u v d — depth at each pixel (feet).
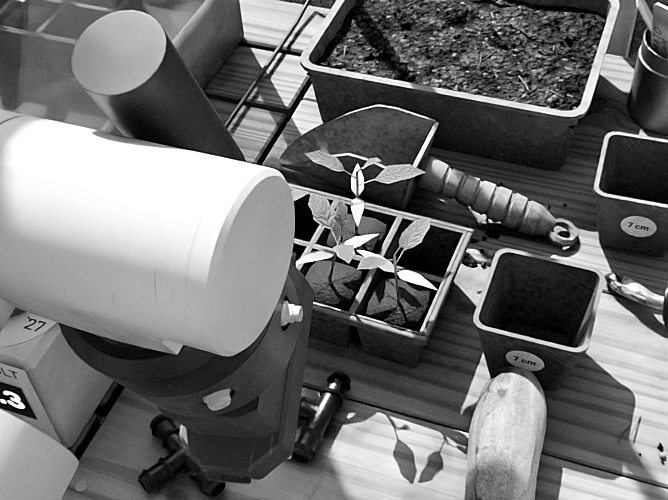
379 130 2.540
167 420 2.065
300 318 1.359
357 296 2.128
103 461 2.057
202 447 1.577
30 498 0.911
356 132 2.562
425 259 2.347
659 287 2.315
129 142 1.054
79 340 1.235
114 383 2.197
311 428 2.025
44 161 1.025
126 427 2.113
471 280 2.357
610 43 3.023
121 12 1.083
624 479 1.972
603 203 2.270
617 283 2.281
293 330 1.399
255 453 1.555
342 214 2.021
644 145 2.381
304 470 2.020
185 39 2.730
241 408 1.454
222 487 1.983
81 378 2.035
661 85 2.582
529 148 2.569
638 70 2.640
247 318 1.052
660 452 2.002
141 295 0.982
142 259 0.967
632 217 2.278
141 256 0.968
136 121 1.095
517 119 2.498
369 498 1.969
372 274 2.171
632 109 2.724
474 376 2.163
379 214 2.312
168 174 0.995
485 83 2.593
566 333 2.216
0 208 1.018
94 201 0.990
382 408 2.126
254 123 2.807
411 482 1.989
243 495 1.986
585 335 1.979
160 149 1.042
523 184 2.580
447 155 2.674
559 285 2.142
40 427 2.008
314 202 2.100
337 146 2.592
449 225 2.263
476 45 2.717
